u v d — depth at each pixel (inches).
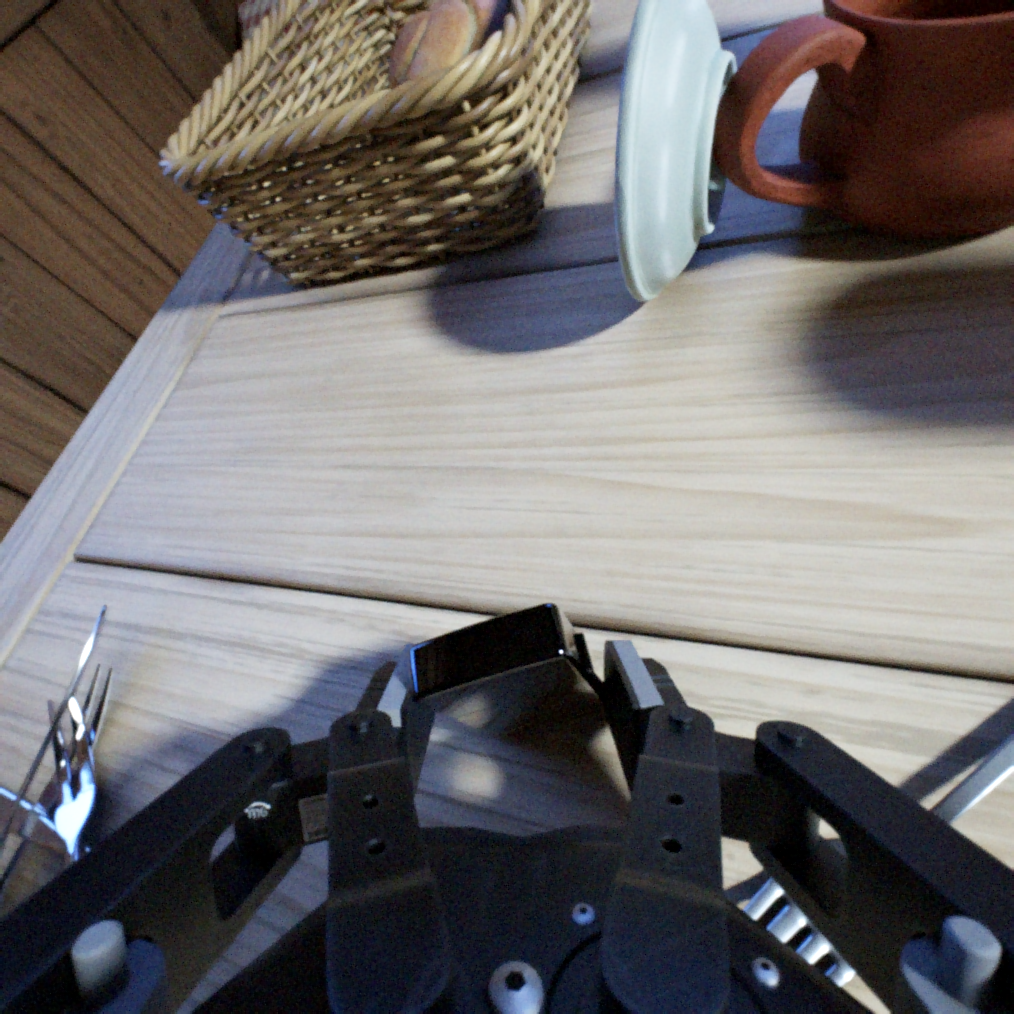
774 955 2.45
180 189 37.00
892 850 2.95
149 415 12.69
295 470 10.02
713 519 6.88
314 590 8.66
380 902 2.38
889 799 3.32
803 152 8.20
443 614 7.55
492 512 8.08
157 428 12.29
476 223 11.37
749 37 11.75
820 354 7.49
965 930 2.49
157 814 3.38
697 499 7.08
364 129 8.76
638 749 4.60
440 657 4.79
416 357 10.40
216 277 14.94
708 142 6.58
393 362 10.56
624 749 4.95
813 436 6.96
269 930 6.33
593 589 6.98
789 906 4.82
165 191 36.14
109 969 2.56
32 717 9.28
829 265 8.15
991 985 2.43
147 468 11.67
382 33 16.00
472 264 11.21
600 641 6.63
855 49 6.28
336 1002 1.98
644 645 6.43
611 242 10.07
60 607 10.43
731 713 5.79
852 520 6.31
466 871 2.94
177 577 9.74
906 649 5.54
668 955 2.12
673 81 6.13
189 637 8.94
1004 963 2.43
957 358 6.81
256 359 12.27
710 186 8.14
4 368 28.88
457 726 6.73
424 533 8.32
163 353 13.89
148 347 14.32
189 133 11.25
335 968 2.10
